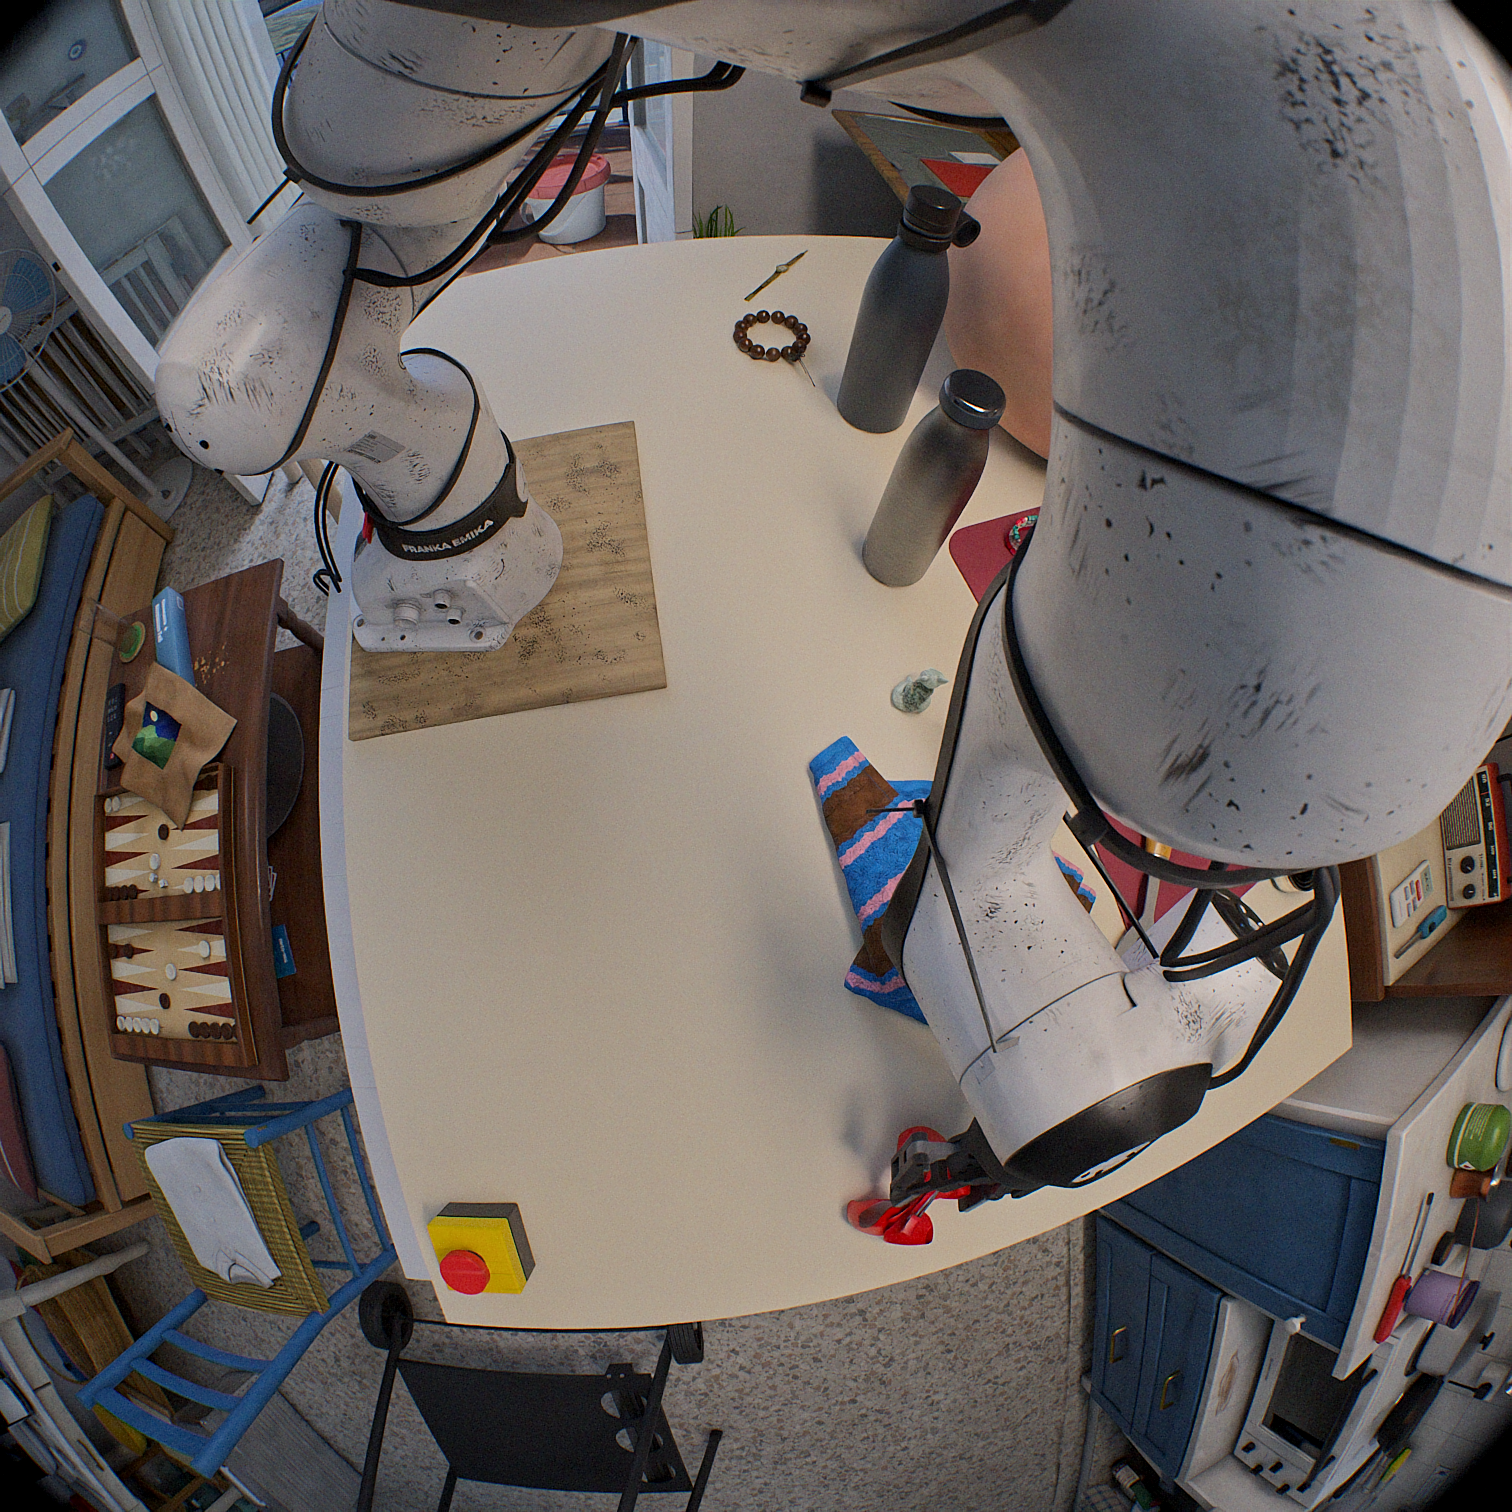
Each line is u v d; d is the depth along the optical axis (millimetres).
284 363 195
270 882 1014
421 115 108
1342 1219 385
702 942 493
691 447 611
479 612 513
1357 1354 234
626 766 525
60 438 802
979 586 584
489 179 162
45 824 838
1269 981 201
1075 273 67
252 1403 309
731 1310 407
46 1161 542
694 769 527
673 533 583
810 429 626
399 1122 434
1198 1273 649
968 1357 961
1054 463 96
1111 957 237
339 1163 1014
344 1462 681
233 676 852
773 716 543
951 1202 442
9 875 702
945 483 424
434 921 482
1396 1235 287
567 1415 719
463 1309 387
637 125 1047
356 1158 886
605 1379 756
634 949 488
